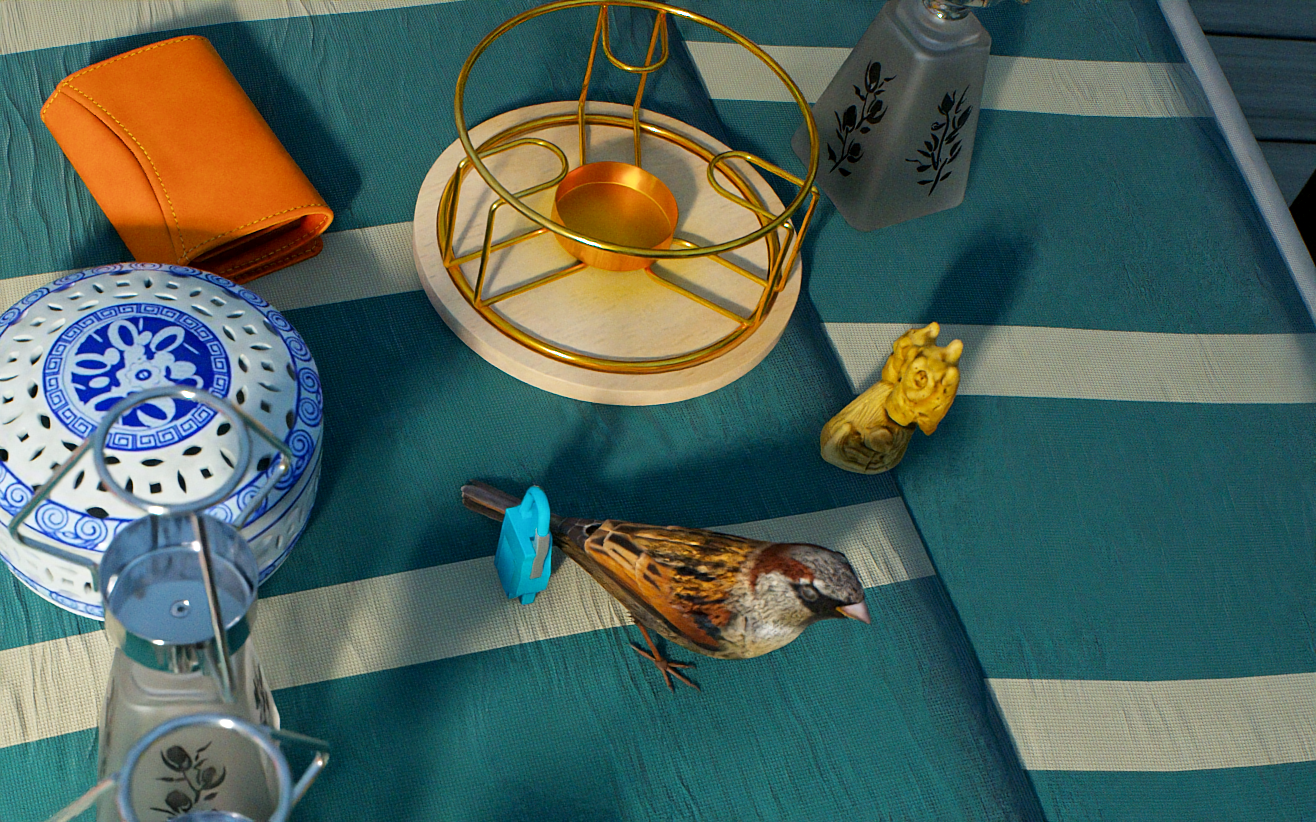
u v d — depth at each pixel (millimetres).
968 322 679
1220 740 605
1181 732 605
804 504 631
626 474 631
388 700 584
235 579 477
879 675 602
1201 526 645
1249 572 638
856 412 623
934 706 599
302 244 653
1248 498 653
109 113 653
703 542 555
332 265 663
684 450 637
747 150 710
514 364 639
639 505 625
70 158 663
